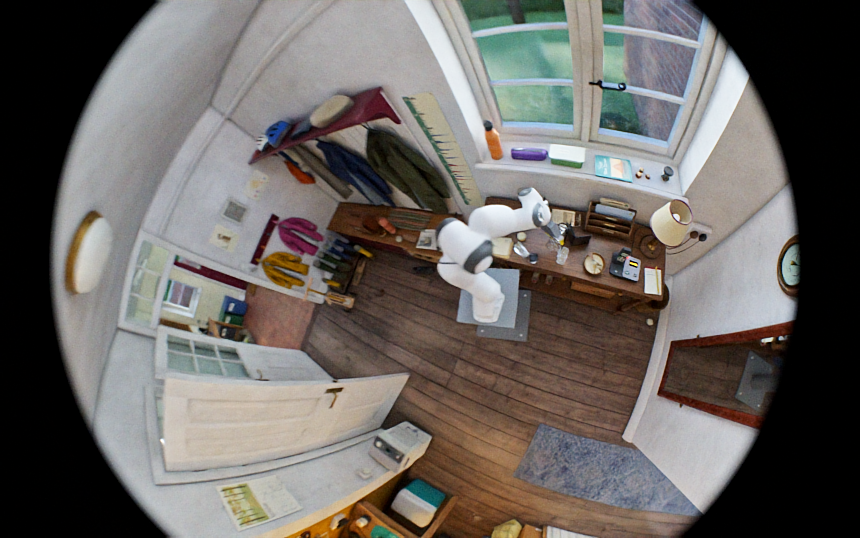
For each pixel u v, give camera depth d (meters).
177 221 1.324
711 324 0.622
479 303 1.198
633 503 0.746
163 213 1.188
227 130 1.489
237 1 0.282
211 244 1.666
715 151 0.357
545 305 1.806
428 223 2.070
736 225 0.477
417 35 0.585
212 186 1.545
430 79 0.782
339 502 0.924
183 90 0.492
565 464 1.226
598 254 1.034
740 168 0.302
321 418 1.280
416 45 0.631
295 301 3.333
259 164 1.892
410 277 2.514
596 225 1.064
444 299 2.258
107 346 0.572
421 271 2.417
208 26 0.277
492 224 0.675
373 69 0.796
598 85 0.598
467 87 0.893
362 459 1.441
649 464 0.855
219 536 0.289
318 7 0.477
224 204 1.697
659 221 0.692
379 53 0.702
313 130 1.053
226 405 0.716
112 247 0.486
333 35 0.629
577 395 1.427
